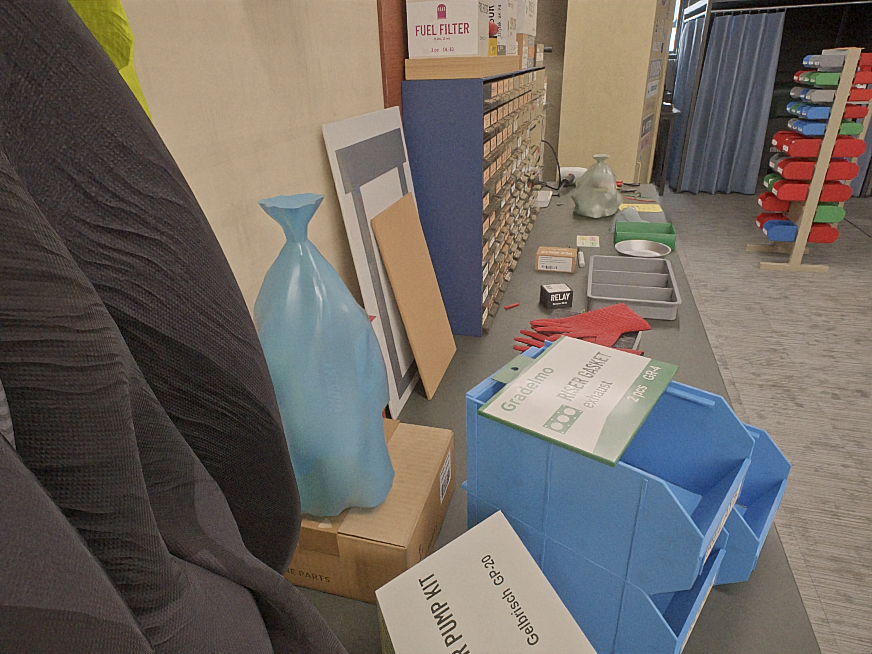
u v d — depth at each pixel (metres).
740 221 4.766
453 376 1.026
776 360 2.639
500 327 1.205
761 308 3.168
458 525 0.698
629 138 3.715
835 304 3.182
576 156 3.927
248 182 0.592
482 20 0.952
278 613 0.260
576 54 3.660
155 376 0.269
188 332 0.265
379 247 0.853
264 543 0.360
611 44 3.540
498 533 0.487
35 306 0.157
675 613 0.540
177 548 0.236
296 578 0.618
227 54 0.540
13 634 0.130
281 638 0.262
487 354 1.097
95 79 0.204
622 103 3.649
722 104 5.351
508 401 0.505
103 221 0.226
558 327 0.988
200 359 0.273
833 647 1.378
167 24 0.464
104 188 0.222
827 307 3.150
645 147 4.165
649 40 3.434
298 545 0.591
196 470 0.265
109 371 0.175
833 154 3.336
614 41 3.526
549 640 0.401
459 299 1.140
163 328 0.260
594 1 3.488
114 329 0.187
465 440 0.852
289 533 0.357
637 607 0.476
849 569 1.580
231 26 0.543
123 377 0.184
